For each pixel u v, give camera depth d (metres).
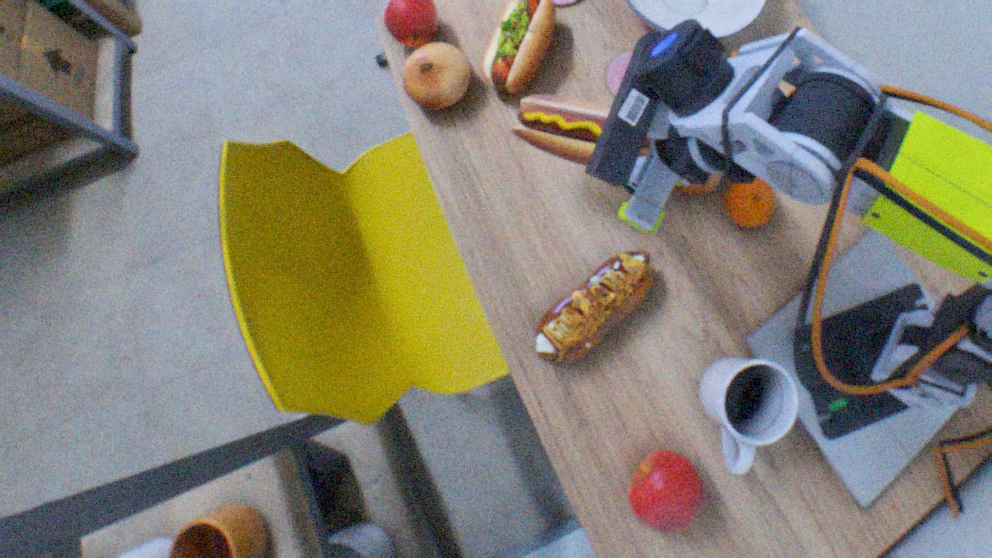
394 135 1.415
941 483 0.431
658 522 0.383
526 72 0.638
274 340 0.497
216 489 0.559
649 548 0.414
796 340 0.266
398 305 0.778
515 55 0.649
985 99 0.503
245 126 1.412
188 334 1.102
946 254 0.232
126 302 1.128
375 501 0.859
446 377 0.716
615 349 0.522
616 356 0.518
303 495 0.568
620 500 0.439
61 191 1.272
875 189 0.239
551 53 0.713
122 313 1.112
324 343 0.581
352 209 0.833
